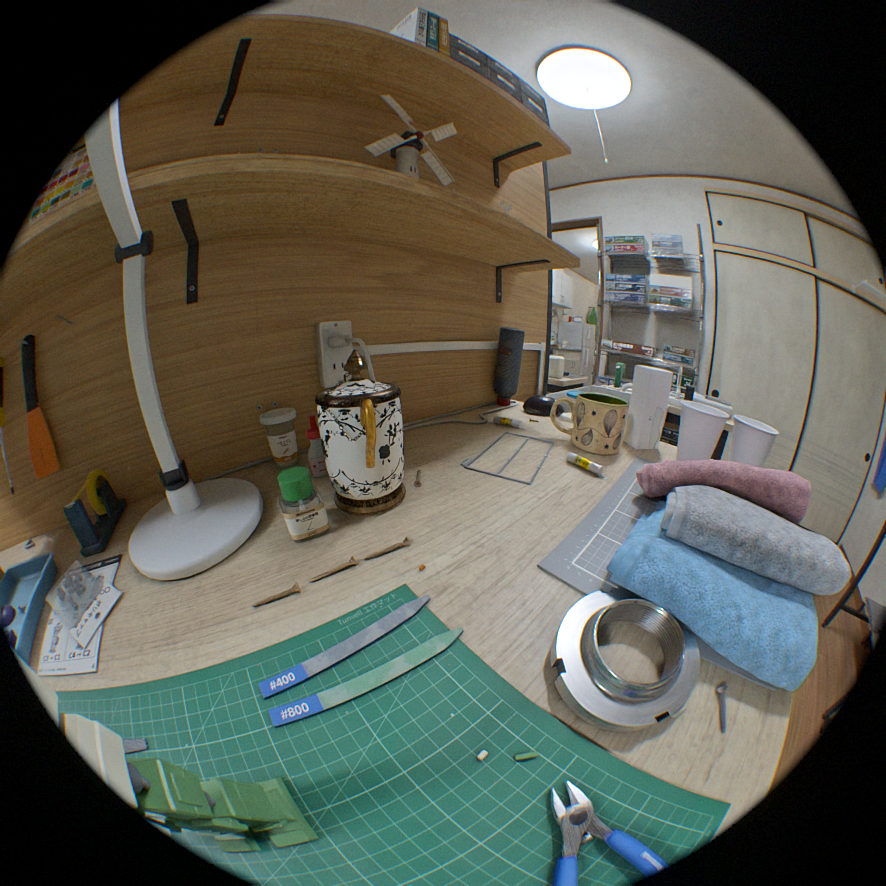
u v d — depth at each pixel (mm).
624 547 152
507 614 151
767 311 803
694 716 56
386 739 78
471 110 248
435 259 435
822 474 629
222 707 70
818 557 52
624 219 1365
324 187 178
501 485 302
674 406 733
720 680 66
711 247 953
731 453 283
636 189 1160
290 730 73
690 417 307
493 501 273
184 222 138
